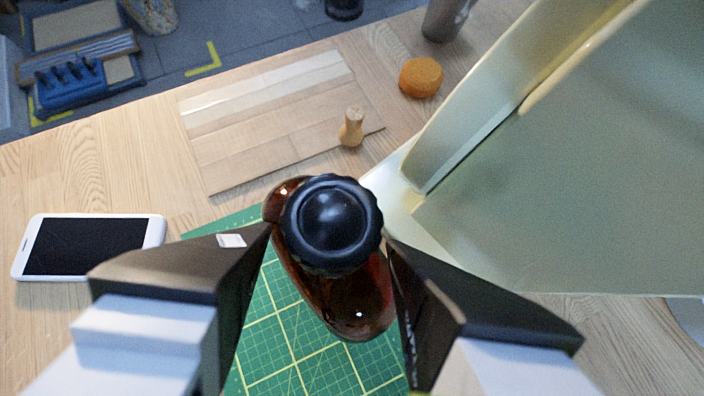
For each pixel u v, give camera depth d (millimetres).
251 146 329
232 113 345
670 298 267
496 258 203
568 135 107
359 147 332
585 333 261
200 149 328
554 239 146
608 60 85
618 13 91
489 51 119
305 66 372
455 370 53
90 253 279
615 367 251
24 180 319
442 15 353
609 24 85
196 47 1467
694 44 80
